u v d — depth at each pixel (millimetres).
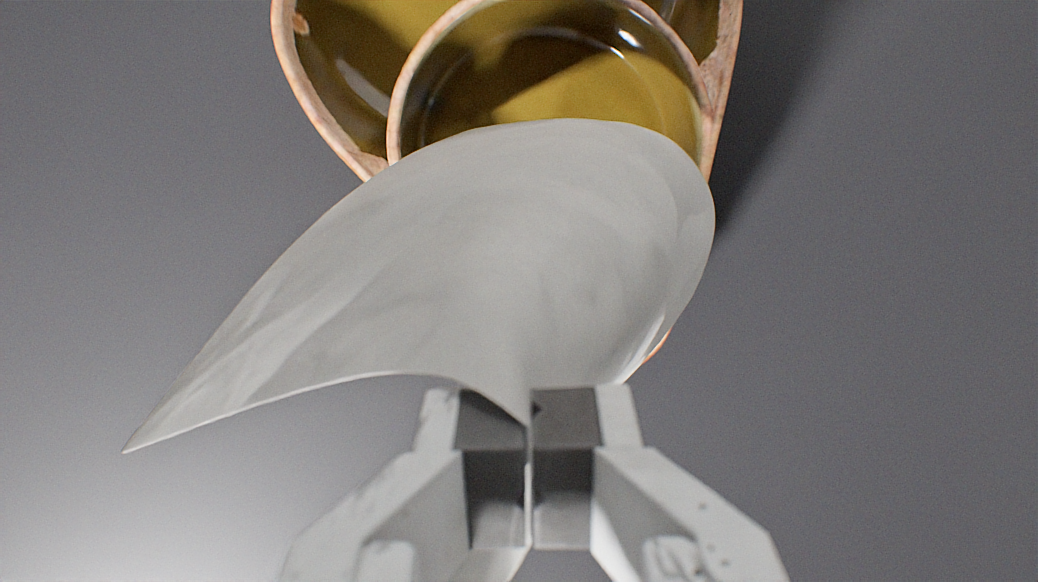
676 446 383
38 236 363
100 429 371
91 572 376
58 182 362
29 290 365
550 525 102
